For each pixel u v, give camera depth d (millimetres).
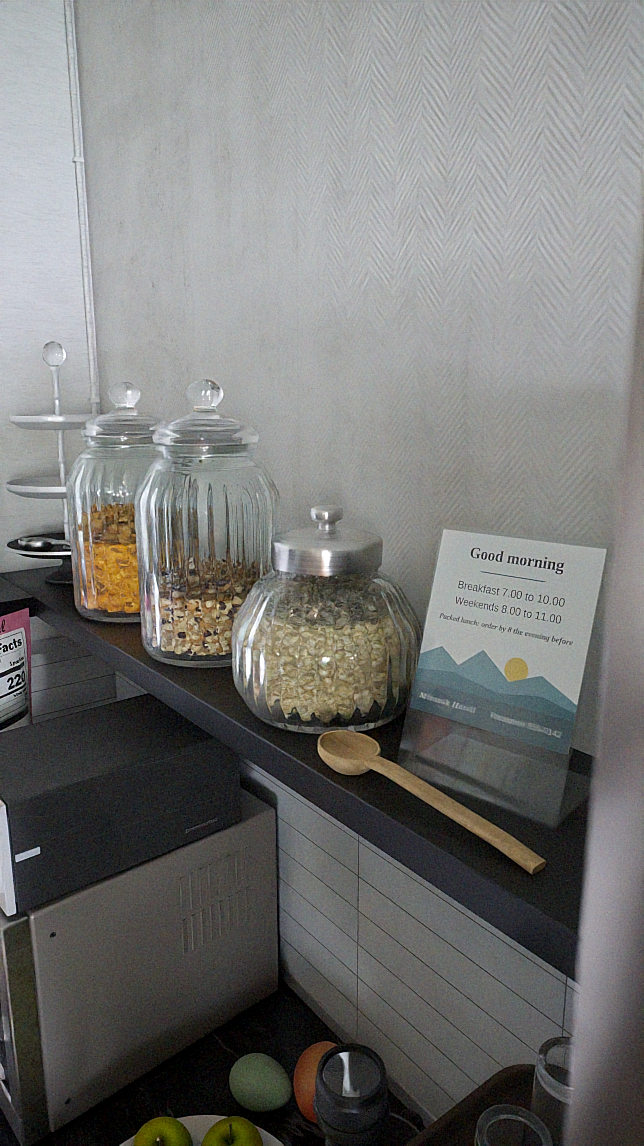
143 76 1138
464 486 752
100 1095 943
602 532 639
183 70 1050
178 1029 1008
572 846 540
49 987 871
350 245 834
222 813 996
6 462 1352
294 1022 1082
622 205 588
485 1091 686
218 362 1082
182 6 1030
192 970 1007
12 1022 848
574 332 634
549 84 622
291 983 1138
